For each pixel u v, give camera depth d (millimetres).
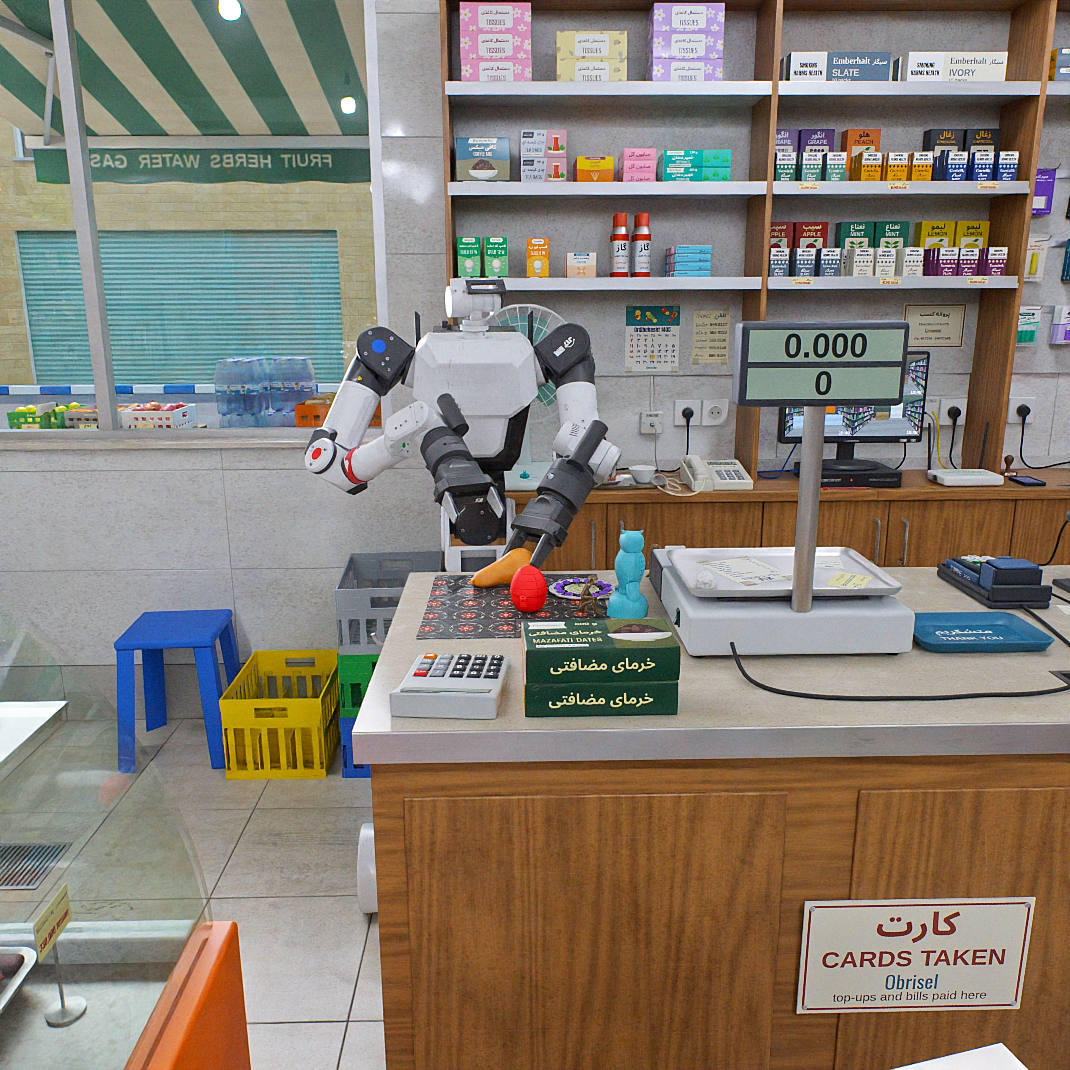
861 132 2697
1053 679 1228
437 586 1643
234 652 3026
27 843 2436
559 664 1104
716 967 1200
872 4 2614
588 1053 1228
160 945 1048
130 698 2767
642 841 1153
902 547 2725
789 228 2754
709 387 2938
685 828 1150
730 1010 1217
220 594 3067
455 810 1137
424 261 2824
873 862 1168
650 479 2771
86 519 2996
